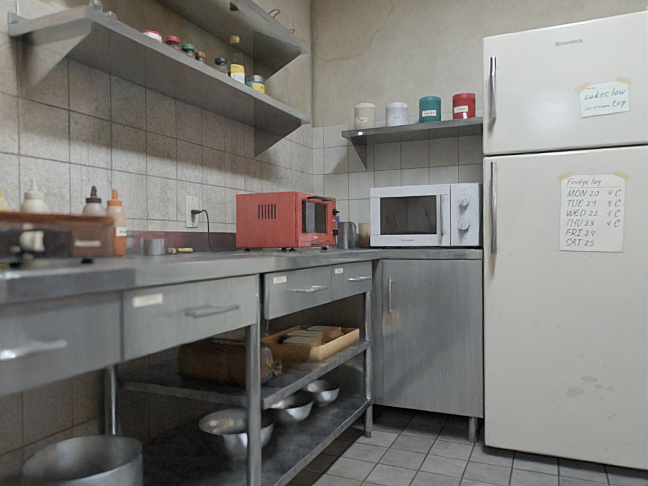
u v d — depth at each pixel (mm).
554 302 1853
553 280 1854
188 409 1942
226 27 2014
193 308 1062
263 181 2455
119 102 1637
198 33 2013
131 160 1683
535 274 1878
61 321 776
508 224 1915
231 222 2208
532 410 1888
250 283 1264
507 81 1910
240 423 1719
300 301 1515
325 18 2929
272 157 2535
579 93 1810
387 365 2188
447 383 2084
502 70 1917
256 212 1941
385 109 2789
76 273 787
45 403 1394
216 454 1598
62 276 764
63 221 886
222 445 1505
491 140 1936
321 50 2942
